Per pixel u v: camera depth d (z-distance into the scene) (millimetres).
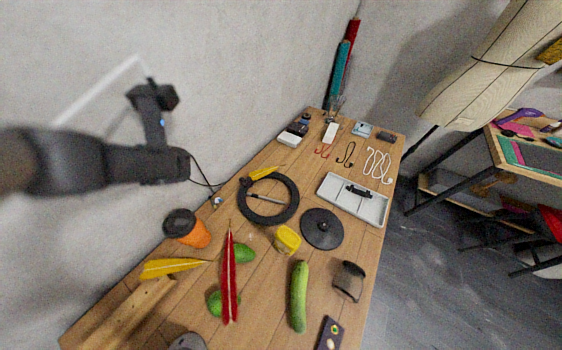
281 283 445
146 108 246
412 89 1181
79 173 152
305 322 374
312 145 830
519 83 694
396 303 998
